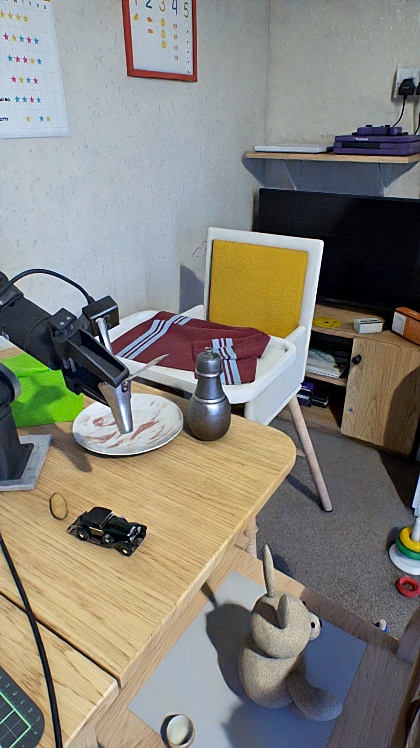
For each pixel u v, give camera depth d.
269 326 1.404
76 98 1.247
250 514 0.704
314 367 2.048
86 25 1.220
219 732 0.712
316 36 1.842
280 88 1.985
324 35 1.827
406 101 1.770
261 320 1.413
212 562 0.628
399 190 1.898
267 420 1.252
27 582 0.599
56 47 1.161
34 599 0.577
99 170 1.368
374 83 1.801
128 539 0.632
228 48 1.725
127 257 1.552
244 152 1.983
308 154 1.786
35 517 0.695
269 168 2.142
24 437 0.851
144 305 1.685
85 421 0.890
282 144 2.026
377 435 1.969
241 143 1.948
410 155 1.681
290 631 0.650
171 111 1.557
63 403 0.971
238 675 0.782
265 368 1.081
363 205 1.829
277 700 0.686
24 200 1.193
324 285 2.041
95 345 0.567
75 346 0.548
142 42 1.376
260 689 0.685
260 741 0.701
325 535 1.630
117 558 0.630
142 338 1.228
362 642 0.830
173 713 0.734
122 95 1.372
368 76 1.802
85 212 1.363
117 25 1.299
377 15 1.716
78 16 1.196
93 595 0.582
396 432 1.917
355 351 1.872
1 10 1.035
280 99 2.002
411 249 1.800
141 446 0.826
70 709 0.471
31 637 0.536
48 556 0.634
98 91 1.299
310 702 0.668
